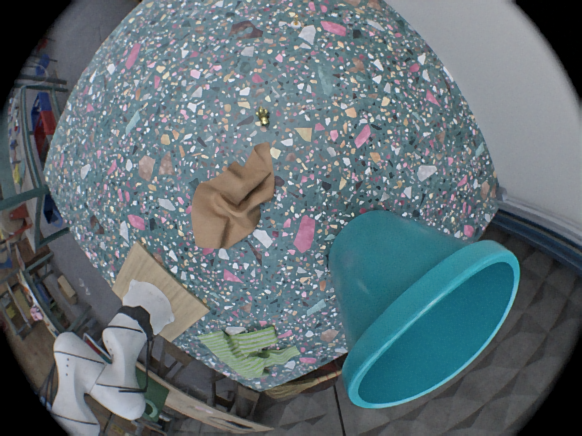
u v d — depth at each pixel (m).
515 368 0.378
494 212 0.485
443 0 0.151
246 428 1.096
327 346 0.592
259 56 0.350
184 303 0.504
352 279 0.296
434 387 0.217
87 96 0.313
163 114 0.373
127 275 0.475
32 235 0.515
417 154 0.426
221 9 0.293
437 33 0.266
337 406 1.153
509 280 0.168
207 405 0.976
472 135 0.409
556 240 0.383
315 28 0.329
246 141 0.407
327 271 0.503
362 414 0.937
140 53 0.306
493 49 0.157
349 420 0.961
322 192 0.446
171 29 0.296
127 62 0.308
